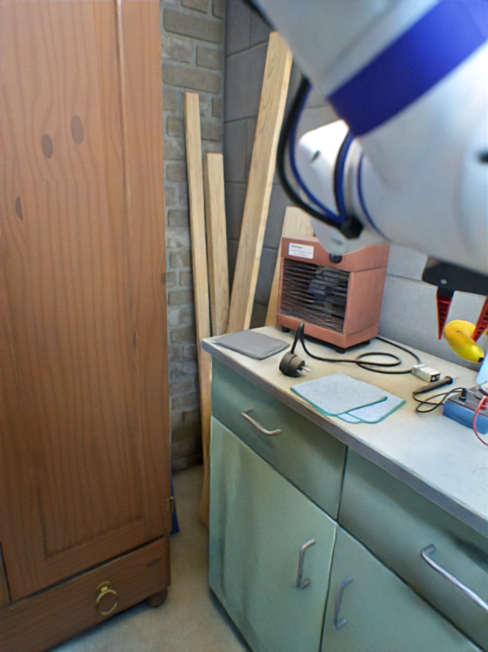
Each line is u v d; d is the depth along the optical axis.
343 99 0.197
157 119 0.825
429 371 0.814
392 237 0.267
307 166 0.323
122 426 0.980
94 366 0.898
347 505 0.699
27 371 0.829
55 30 0.694
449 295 0.509
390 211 0.237
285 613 0.914
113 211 0.832
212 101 1.457
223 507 1.086
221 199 1.515
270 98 1.210
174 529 1.517
